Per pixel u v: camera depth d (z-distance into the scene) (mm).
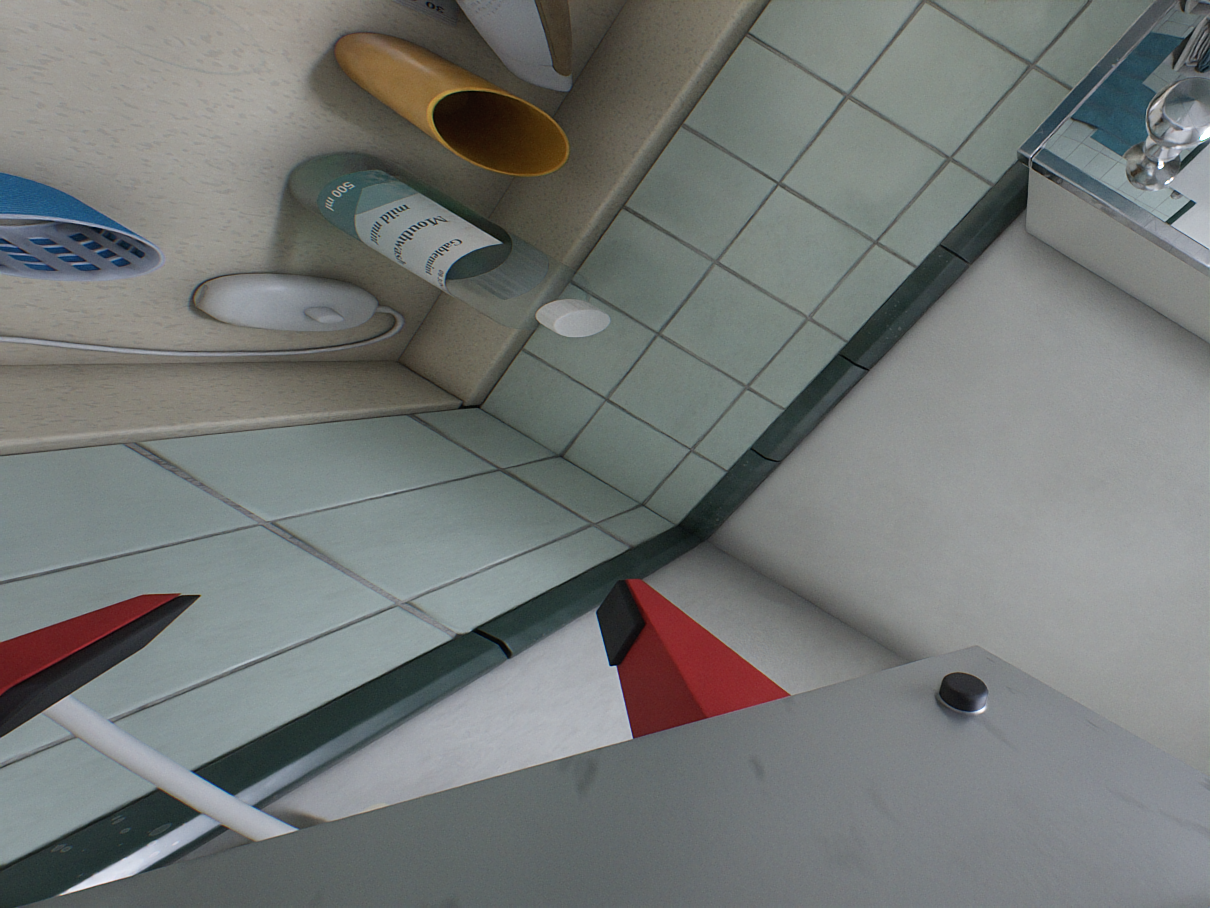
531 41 244
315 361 335
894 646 407
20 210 181
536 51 250
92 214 199
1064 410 350
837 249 334
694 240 344
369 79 231
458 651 232
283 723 184
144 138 212
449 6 248
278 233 269
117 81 196
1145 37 181
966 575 386
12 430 212
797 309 347
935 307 345
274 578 221
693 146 331
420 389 365
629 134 322
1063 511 366
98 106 197
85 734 122
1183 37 178
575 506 355
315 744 181
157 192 226
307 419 297
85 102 194
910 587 394
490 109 283
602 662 273
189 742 168
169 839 148
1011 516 372
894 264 332
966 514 376
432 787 194
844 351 345
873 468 376
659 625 83
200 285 262
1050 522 369
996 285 337
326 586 229
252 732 178
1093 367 341
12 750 149
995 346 346
